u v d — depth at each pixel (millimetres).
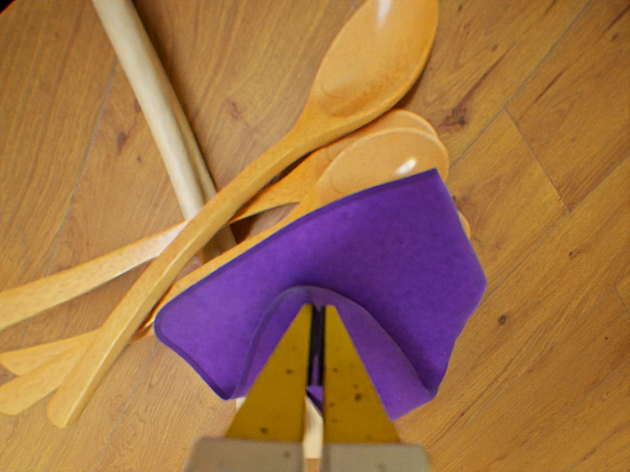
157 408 185
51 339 157
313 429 188
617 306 177
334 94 108
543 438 228
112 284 146
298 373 75
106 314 153
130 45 91
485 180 138
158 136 102
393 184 105
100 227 133
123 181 125
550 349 188
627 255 161
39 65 107
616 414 224
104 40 105
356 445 57
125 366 169
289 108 118
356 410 68
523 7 109
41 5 100
